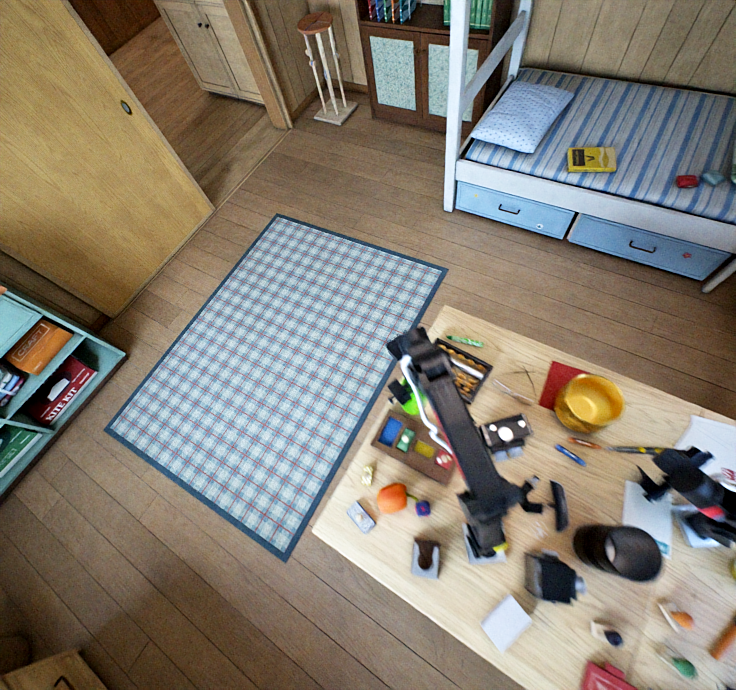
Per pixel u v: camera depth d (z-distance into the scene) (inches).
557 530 34.85
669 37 74.12
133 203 87.74
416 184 99.90
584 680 30.25
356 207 99.70
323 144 113.68
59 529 73.78
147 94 144.39
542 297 79.23
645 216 68.81
